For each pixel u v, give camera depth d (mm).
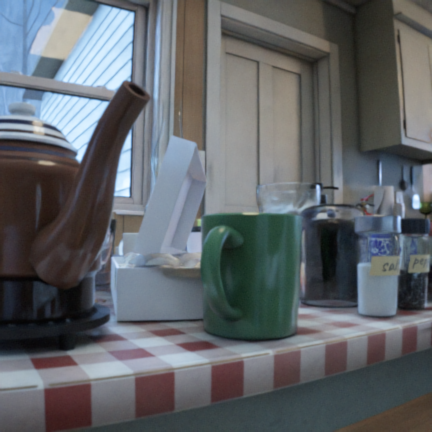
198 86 2071
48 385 207
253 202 2395
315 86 2655
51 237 253
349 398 438
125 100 232
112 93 1903
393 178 2880
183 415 333
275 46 2477
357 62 2720
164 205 395
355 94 2707
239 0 2240
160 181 397
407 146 2655
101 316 307
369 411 455
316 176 2628
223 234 293
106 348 281
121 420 225
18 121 292
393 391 480
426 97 2591
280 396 387
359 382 447
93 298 324
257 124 2436
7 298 260
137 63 2011
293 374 291
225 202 2297
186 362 253
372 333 339
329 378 422
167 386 240
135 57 2009
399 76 2456
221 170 2276
